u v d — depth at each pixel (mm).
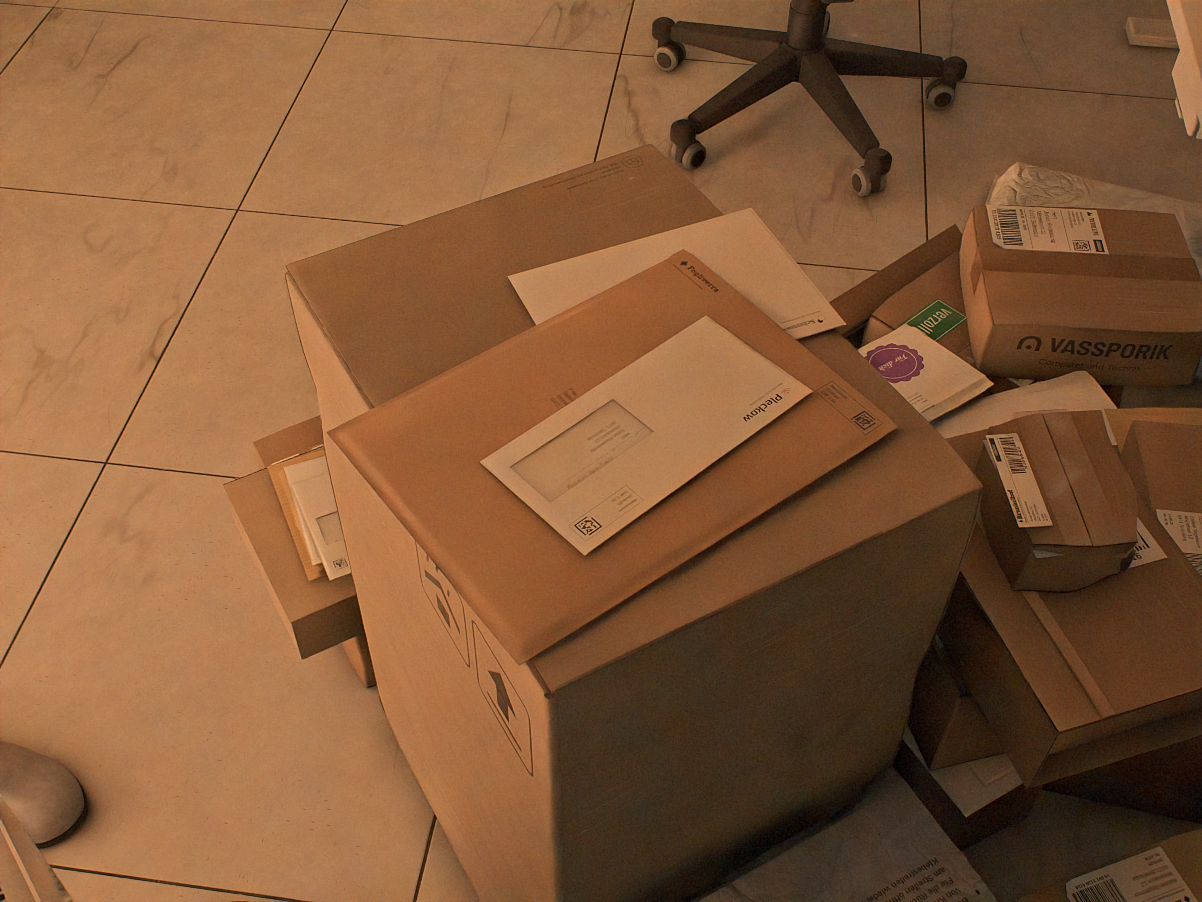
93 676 1703
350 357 1048
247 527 1593
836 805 1265
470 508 931
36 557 1830
